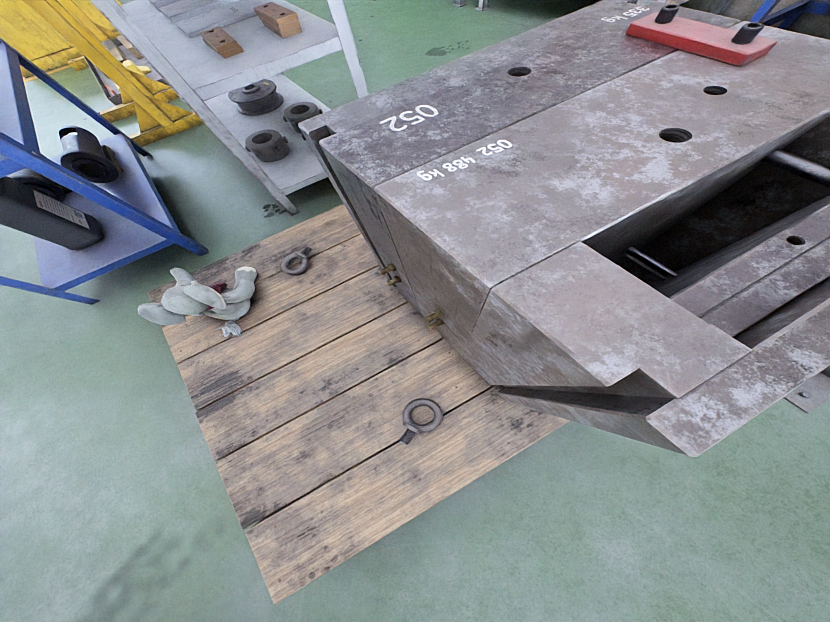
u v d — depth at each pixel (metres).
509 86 0.302
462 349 0.571
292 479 0.601
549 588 0.589
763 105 0.249
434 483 0.571
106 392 0.894
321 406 0.663
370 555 0.644
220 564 0.665
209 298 0.635
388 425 0.629
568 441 0.702
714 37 0.283
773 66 0.271
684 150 0.235
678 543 0.598
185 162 1.410
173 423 0.827
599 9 0.356
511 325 0.220
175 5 0.917
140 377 0.905
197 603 0.638
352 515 0.562
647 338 0.170
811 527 0.588
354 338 0.732
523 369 0.289
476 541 0.635
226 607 0.629
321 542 0.548
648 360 0.165
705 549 0.590
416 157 0.266
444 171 0.254
